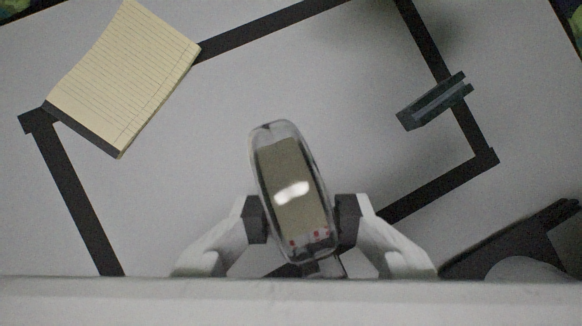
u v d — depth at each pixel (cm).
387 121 34.0
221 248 8.2
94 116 29.7
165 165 31.0
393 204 33.3
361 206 9.0
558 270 29.7
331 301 5.1
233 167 31.7
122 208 30.2
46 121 30.0
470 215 34.3
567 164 36.2
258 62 32.9
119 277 6.1
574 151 36.4
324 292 5.3
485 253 31.3
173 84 31.0
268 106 32.6
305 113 33.0
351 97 33.8
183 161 31.2
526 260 30.0
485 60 36.0
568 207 33.5
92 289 5.7
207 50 32.4
